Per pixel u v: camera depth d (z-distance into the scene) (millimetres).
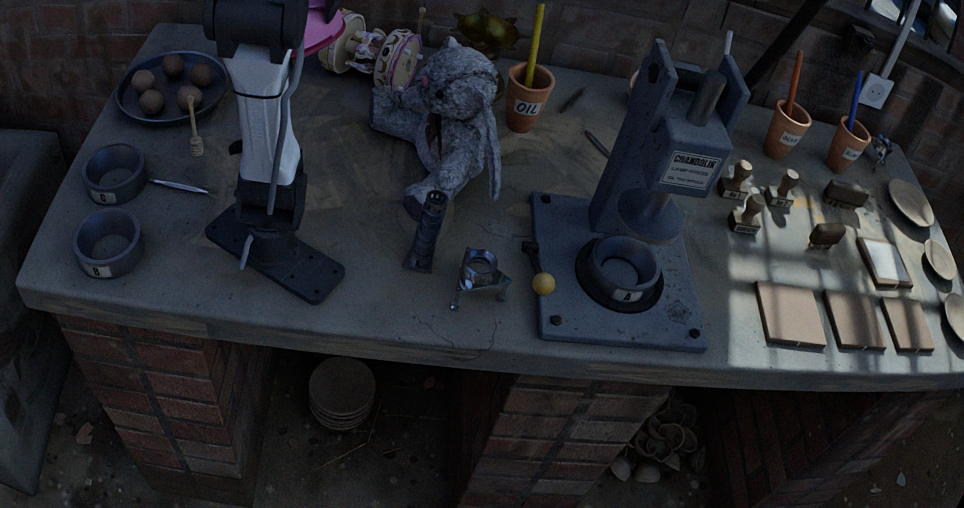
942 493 1696
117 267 823
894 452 1806
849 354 948
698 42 1280
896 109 1357
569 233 995
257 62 632
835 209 1177
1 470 1222
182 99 1038
